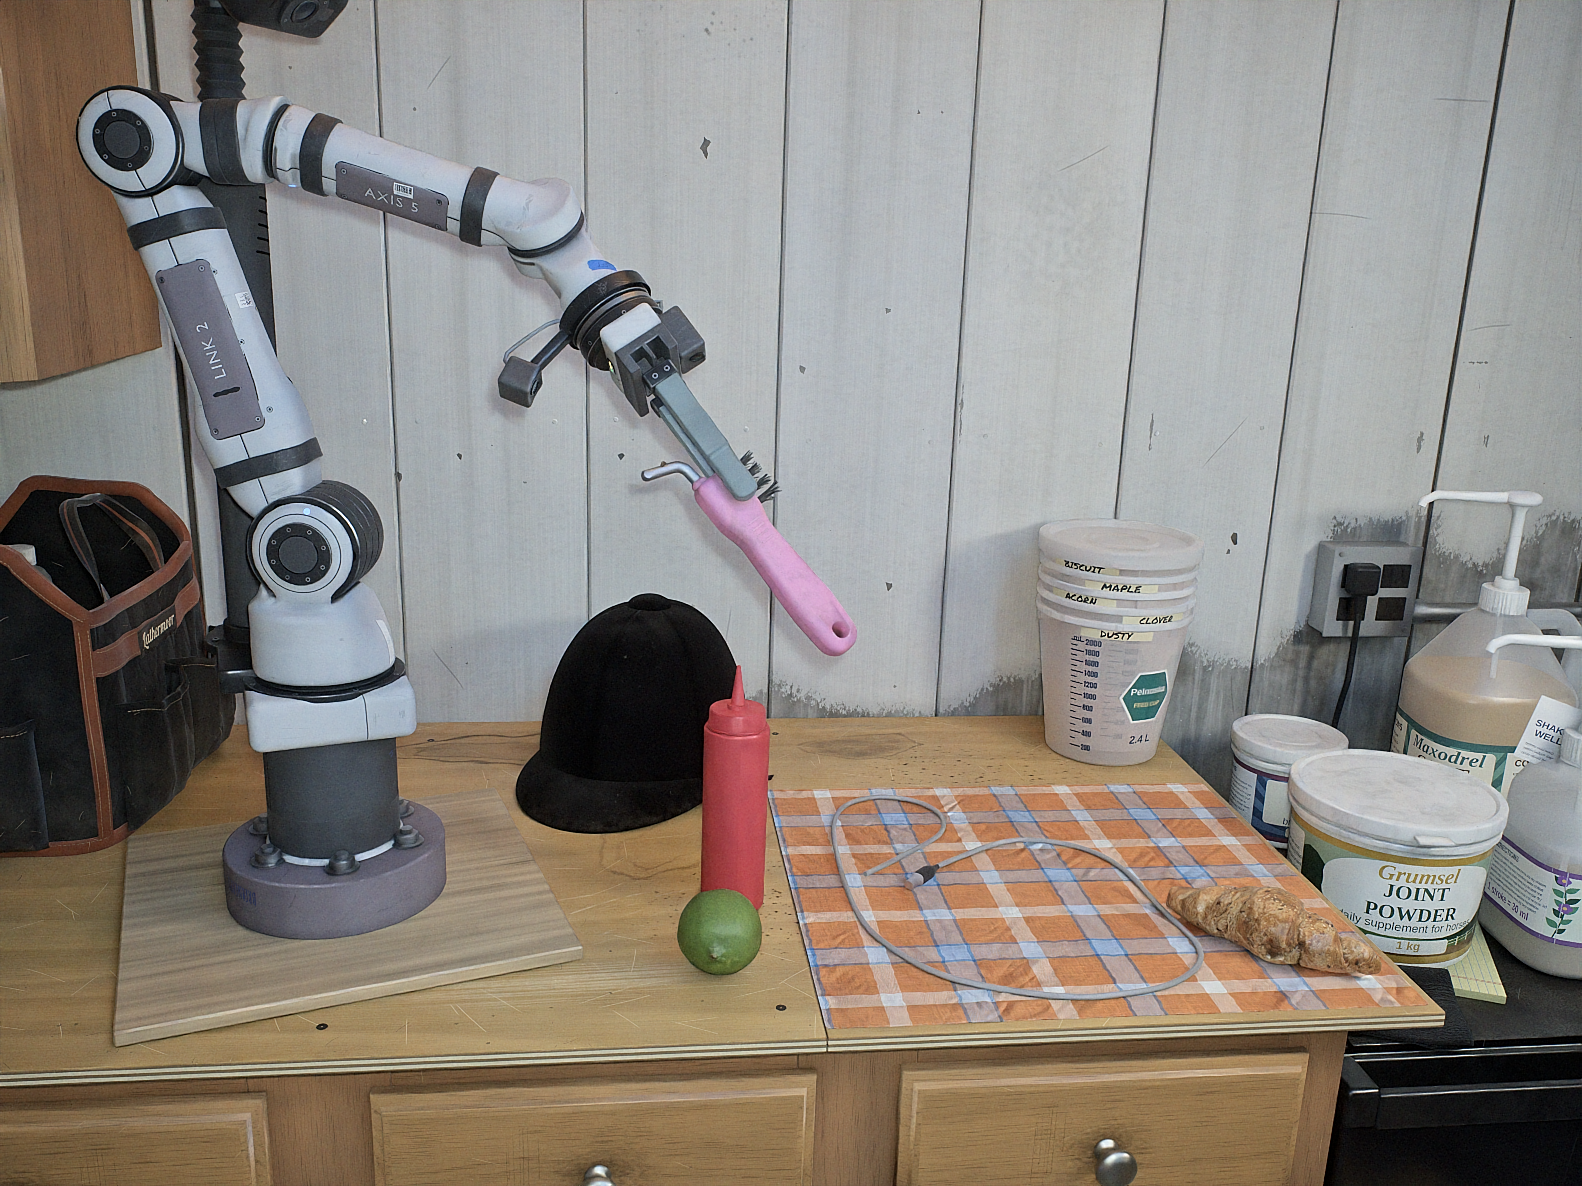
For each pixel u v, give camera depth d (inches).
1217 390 59.47
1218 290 58.27
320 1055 35.49
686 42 53.07
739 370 56.77
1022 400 58.56
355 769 40.57
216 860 44.79
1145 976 40.50
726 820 42.36
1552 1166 43.10
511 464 56.68
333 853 40.89
